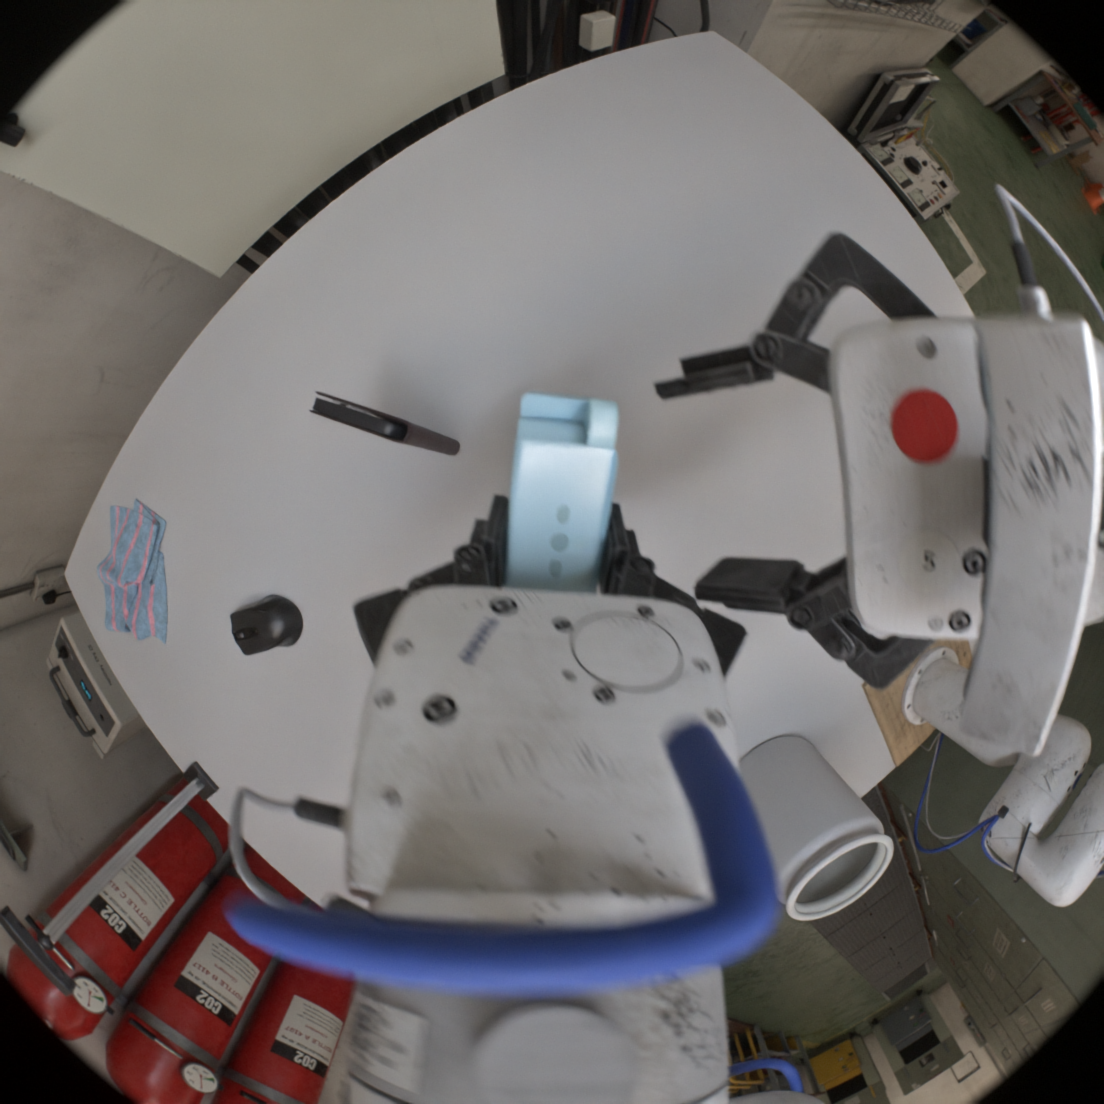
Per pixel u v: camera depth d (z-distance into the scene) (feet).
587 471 0.586
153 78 0.325
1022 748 0.174
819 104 2.520
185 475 1.519
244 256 1.578
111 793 2.583
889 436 0.331
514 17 1.251
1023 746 0.174
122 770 2.904
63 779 2.078
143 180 0.663
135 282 1.590
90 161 0.400
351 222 1.375
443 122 1.807
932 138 3.177
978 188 3.280
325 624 1.611
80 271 1.126
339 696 1.656
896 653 0.432
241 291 1.405
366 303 1.433
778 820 1.278
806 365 0.386
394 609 0.497
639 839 0.248
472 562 0.541
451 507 1.547
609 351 1.469
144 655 1.648
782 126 1.278
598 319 1.452
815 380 0.386
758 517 1.553
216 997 1.499
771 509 1.549
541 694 0.344
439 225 1.388
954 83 2.664
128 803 2.717
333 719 1.673
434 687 0.346
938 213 3.470
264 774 1.730
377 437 1.510
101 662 2.534
